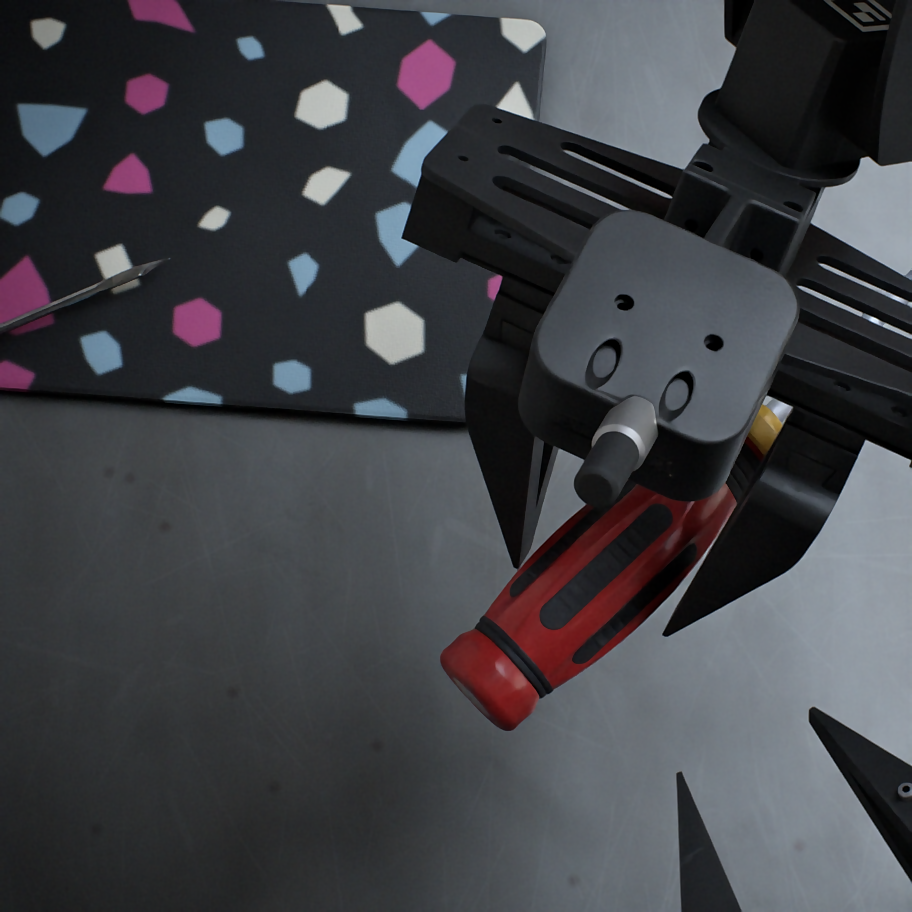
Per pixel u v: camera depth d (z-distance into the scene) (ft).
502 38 3.004
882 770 1.990
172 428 2.850
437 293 2.893
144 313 2.875
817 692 2.771
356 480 2.836
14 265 2.890
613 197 1.944
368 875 2.691
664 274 1.635
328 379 2.855
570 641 2.072
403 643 2.776
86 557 2.798
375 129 2.960
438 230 1.923
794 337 1.848
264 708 2.747
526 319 1.933
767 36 1.804
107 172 2.932
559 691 2.763
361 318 2.881
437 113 2.969
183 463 2.837
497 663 2.061
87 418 2.851
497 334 1.948
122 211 2.916
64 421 2.850
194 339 2.866
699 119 1.846
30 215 2.911
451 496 2.833
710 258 1.648
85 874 2.683
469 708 2.754
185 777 2.720
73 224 2.909
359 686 2.758
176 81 2.973
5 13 2.996
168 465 2.836
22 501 2.817
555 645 2.069
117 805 2.708
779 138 1.814
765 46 1.808
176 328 2.870
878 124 1.775
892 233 2.956
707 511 2.115
